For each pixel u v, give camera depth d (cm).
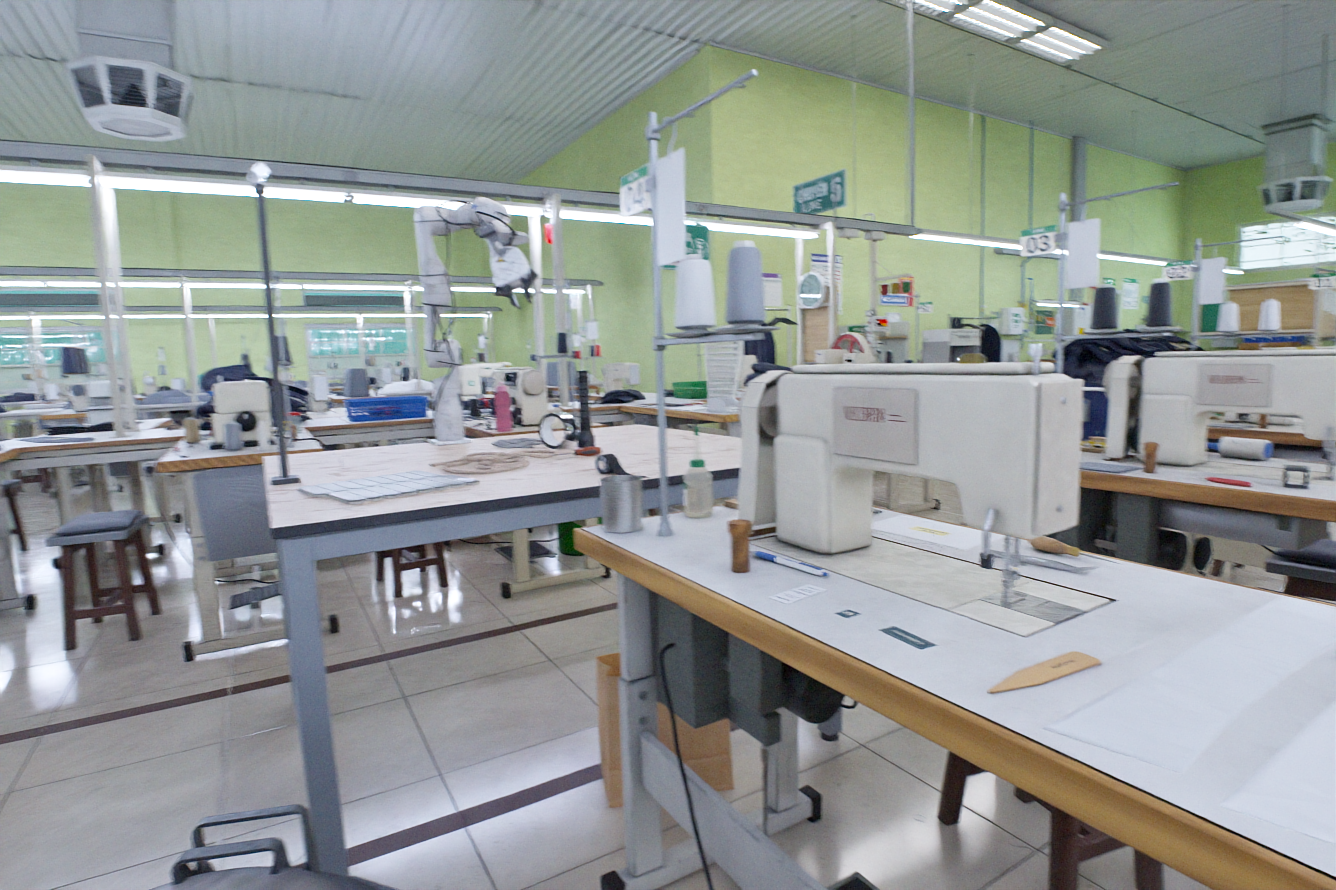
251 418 275.3
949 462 82.7
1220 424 249.0
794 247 908.7
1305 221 786.2
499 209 195.6
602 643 258.6
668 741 163.8
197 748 190.8
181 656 254.5
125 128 611.5
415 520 125.3
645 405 454.7
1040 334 1210.5
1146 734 51.5
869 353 474.5
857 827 152.2
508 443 213.6
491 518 132.6
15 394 1040.3
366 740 194.2
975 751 55.3
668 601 121.5
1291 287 712.6
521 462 172.1
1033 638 70.5
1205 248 1425.4
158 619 293.9
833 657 68.9
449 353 223.6
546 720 203.4
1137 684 59.3
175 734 198.4
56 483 371.7
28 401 1037.5
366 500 132.9
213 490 240.8
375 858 146.3
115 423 339.6
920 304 446.7
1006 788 163.4
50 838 152.2
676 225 106.4
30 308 1037.9
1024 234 183.4
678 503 154.4
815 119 908.6
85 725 203.7
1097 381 508.3
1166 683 59.2
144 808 163.6
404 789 171.0
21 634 278.1
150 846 150.0
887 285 768.8
